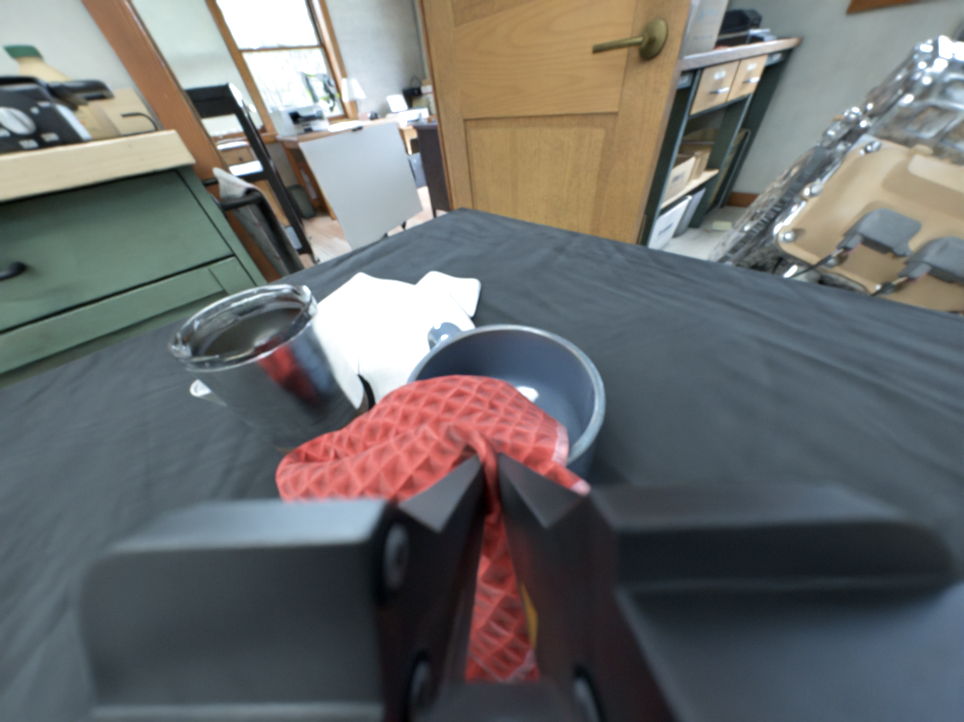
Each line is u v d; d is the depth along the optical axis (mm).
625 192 862
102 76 676
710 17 1123
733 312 278
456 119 1180
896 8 1458
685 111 1195
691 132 2238
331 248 2578
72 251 403
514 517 71
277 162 3260
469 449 102
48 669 143
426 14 1081
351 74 3338
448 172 1476
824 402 200
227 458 221
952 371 207
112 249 426
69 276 411
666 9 621
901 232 647
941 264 631
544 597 51
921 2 1409
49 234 385
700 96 1200
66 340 436
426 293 310
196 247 483
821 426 188
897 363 216
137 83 701
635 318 287
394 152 1757
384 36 3380
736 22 1675
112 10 640
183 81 2651
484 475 92
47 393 304
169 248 463
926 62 682
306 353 165
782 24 1714
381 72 3512
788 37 1673
